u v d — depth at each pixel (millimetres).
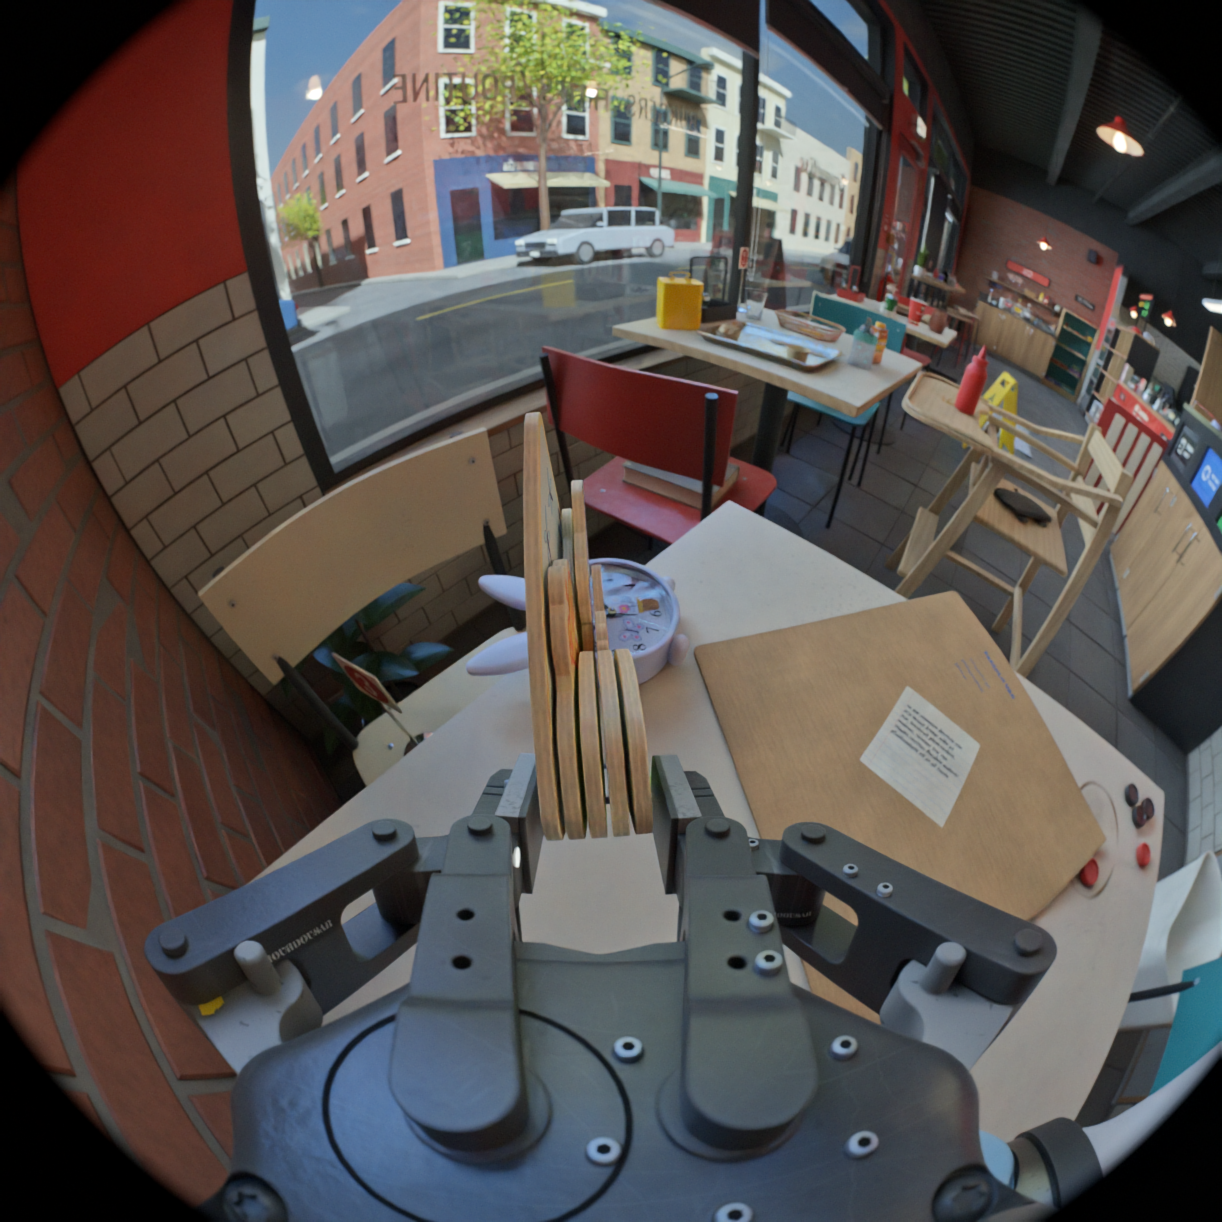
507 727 331
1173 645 813
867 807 278
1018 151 2416
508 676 362
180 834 260
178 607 594
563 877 256
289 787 677
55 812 101
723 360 933
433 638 1258
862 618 399
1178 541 884
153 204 199
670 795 97
